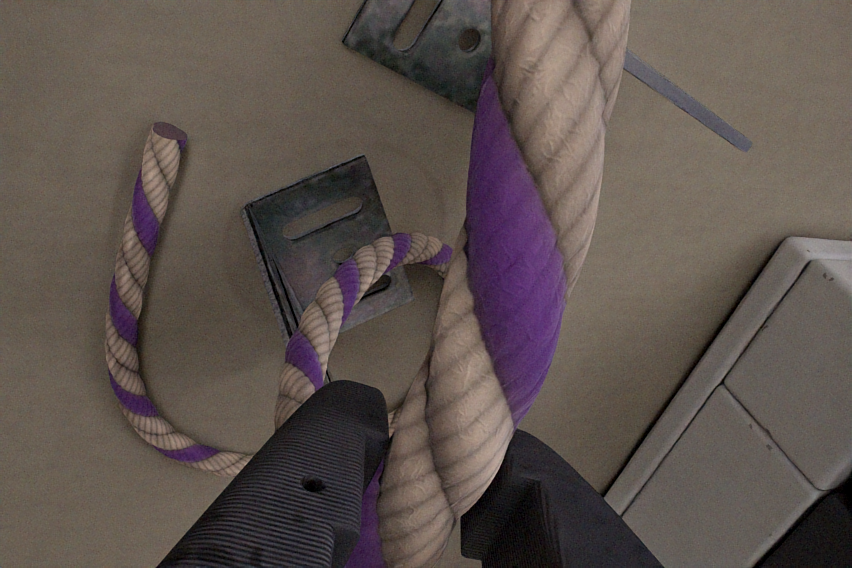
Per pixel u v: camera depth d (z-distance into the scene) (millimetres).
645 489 392
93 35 176
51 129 186
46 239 204
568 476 63
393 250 202
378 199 233
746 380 339
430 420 56
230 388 266
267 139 209
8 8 166
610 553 56
